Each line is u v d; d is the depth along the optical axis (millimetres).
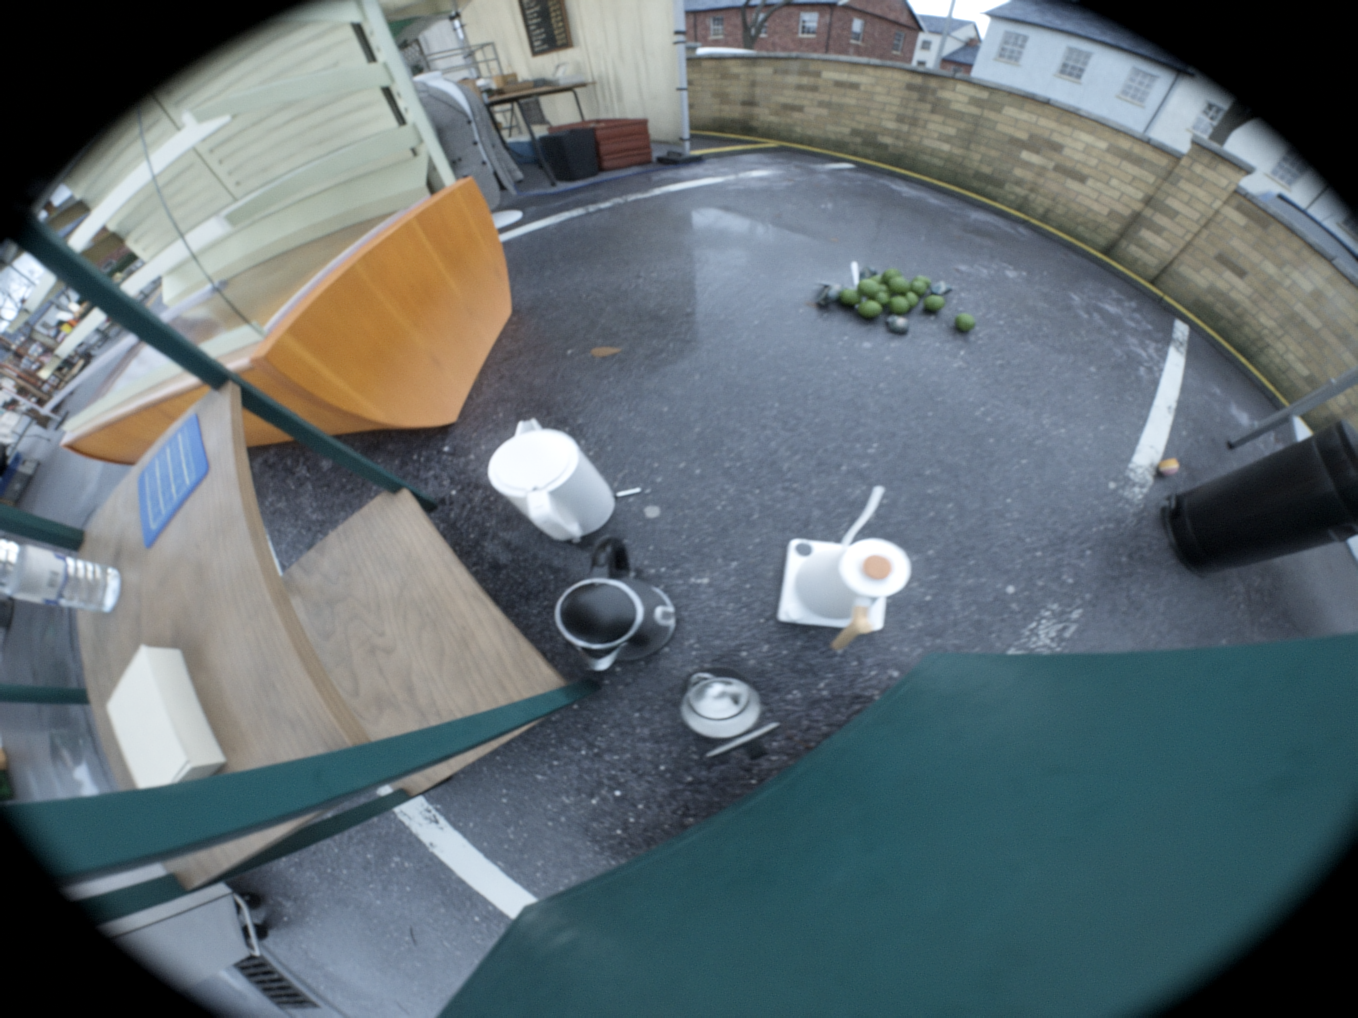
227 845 120
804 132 1809
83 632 180
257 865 174
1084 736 172
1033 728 220
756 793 434
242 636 185
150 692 136
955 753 263
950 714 327
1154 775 105
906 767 293
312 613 587
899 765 304
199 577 202
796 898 193
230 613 191
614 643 476
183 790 60
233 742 155
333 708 175
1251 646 106
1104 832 98
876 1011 63
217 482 236
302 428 431
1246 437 727
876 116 1382
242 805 77
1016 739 224
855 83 1172
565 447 579
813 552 702
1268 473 407
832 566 560
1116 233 1140
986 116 971
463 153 909
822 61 1077
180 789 60
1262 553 451
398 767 173
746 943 160
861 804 279
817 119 1632
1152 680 160
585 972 172
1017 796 170
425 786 475
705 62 1411
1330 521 266
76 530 219
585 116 1700
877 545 528
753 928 176
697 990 121
